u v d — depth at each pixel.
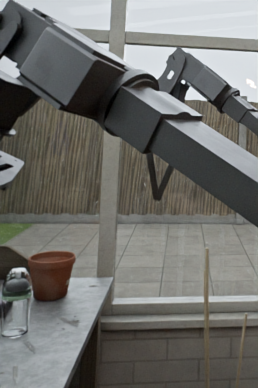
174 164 0.267
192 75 0.734
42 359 1.064
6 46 0.315
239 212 0.250
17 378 0.983
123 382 1.662
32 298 1.423
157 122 0.271
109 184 1.707
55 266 1.403
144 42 1.755
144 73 0.300
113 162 1.713
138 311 1.705
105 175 1.707
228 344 1.723
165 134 0.271
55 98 0.271
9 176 0.363
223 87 0.696
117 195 1.723
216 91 0.696
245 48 1.811
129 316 1.687
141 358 1.675
